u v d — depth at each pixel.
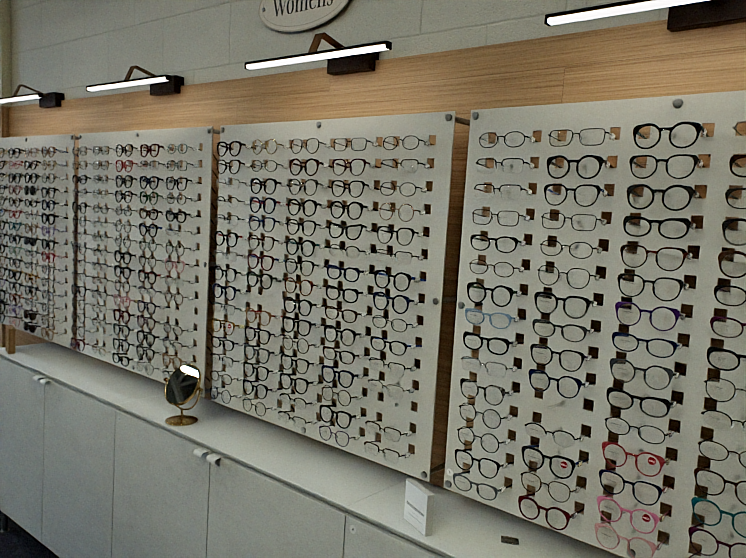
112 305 2.873
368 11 2.053
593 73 1.589
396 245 1.846
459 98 1.832
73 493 2.778
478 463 1.630
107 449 2.581
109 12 3.038
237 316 2.319
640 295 1.422
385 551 1.680
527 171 1.579
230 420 2.407
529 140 1.533
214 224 2.510
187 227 2.490
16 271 3.345
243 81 2.427
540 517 1.597
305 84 2.220
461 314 1.716
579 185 1.435
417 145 1.713
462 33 1.839
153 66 2.832
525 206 1.586
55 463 2.876
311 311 2.078
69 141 3.054
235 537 2.080
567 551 1.600
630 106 1.419
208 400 2.635
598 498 1.441
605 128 1.455
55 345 3.444
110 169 2.832
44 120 3.469
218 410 2.516
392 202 2.001
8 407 3.173
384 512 1.743
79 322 3.072
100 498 2.631
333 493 1.840
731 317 1.312
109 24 3.044
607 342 1.472
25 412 3.053
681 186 1.303
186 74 2.682
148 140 2.634
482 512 1.779
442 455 1.922
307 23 2.204
